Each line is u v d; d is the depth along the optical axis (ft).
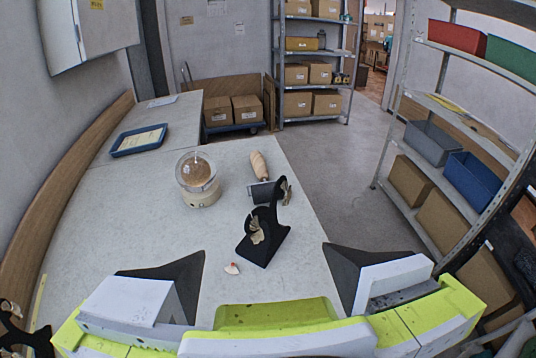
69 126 1.511
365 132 8.029
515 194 1.646
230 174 1.588
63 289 0.798
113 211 1.298
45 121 1.141
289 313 0.171
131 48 3.833
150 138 2.008
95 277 0.905
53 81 1.176
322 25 6.718
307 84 7.208
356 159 6.577
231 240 1.155
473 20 3.550
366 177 5.896
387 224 4.586
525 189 2.062
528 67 1.096
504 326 1.392
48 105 1.159
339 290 0.374
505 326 1.363
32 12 0.619
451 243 3.104
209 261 1.053
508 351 0.865
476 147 5.258
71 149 1.468
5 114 0.666
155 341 0.172
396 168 4.743
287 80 6.895
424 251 3.915
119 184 1.523
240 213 1.303
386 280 0.256
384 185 4.992
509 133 3.776
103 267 0.963
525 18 0.846
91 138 1.824
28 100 0.893
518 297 1.617
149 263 1.020
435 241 3.539
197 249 1.106
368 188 5.543
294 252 1.094
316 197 5.331
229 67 7.224
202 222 1.249
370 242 4.251
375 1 15.628
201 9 5.526
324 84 7.289
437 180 3.263
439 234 3.426
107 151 1.951
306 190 5.528
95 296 0.211
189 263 0.366
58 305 0.714
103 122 2.094
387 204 5.070
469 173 2.688
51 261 0.918
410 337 0.177
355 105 10.380
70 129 1.530
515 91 3.134
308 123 8.494
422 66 6.806
